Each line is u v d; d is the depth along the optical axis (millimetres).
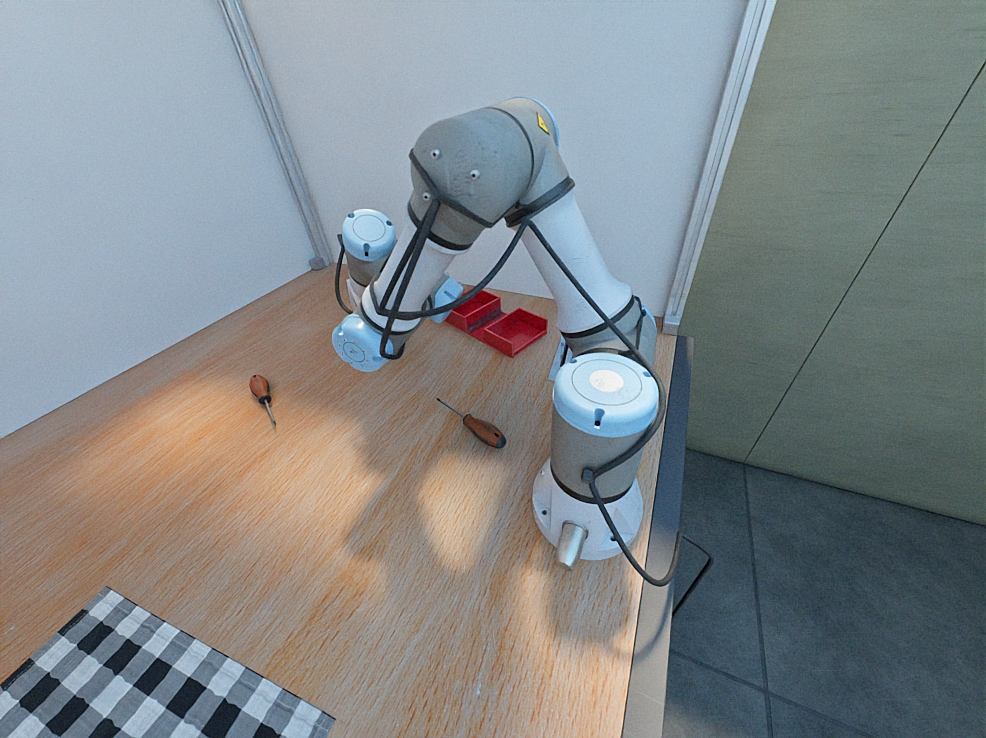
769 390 1260
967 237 848
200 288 802
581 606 369
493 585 388
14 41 522
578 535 371
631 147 608
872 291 979
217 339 786
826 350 1112
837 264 974
